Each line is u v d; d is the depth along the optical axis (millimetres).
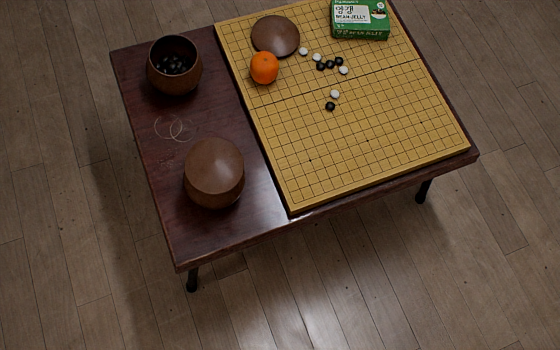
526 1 1879
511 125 1644
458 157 1268
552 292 1425
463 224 1482
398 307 1363
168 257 1354
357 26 1345
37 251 1326
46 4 1651
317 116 1253
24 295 1278
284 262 1381
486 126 1632
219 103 1261
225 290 1334
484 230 1481
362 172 1203
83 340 1249
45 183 1403
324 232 1428
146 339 1265
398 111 1284
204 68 1299
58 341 1242
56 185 1404
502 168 1574
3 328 1242
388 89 1309
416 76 1335
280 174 1179
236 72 1282
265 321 1312
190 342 1273
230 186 1081
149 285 1319
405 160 1228
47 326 1254
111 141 1476
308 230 1426
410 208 1486
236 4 1732
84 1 1671
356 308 1350
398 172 1213
